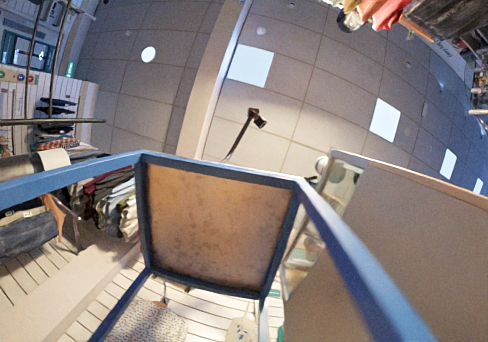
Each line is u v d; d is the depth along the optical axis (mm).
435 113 1931
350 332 177
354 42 1905
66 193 969
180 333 634
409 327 53
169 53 2060
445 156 2054
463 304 55
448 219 114
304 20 1920
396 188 228
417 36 1646
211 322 864
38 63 1371
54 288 475
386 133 2152
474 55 920
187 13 1900
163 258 578
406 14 482
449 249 99
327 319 248
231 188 487
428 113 1959
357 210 322
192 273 580
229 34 1810
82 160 1221
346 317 208
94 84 2122
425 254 130
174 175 495
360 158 367
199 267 568
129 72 2162
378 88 2021
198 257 556
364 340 143
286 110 2252
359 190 338
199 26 1941
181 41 2010
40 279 499
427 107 1939
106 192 1088
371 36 1832
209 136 2419
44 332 259
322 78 2101
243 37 2072
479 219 73
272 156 2405
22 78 848
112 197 980
